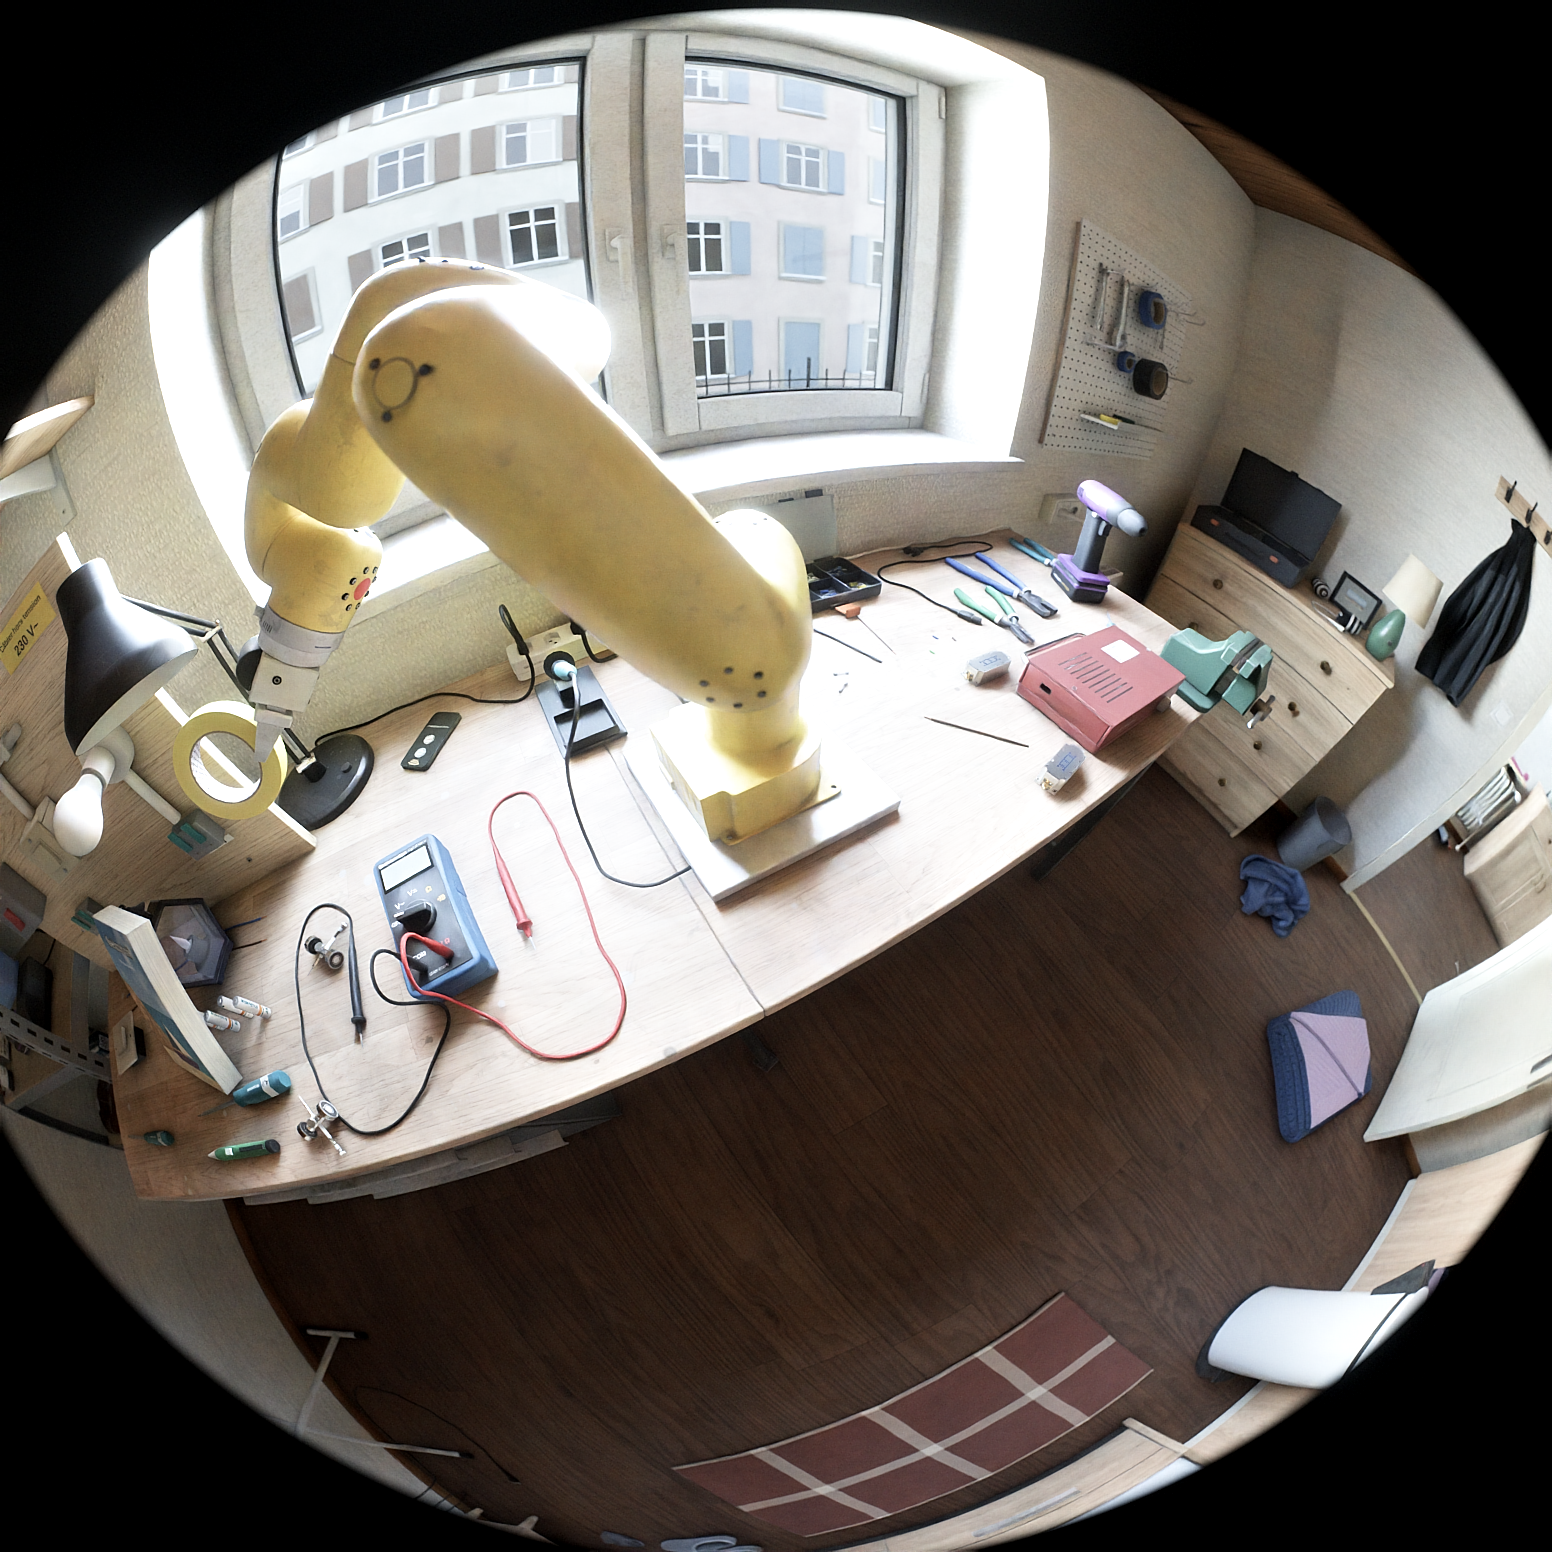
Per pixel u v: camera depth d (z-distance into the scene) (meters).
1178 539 1.160
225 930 0.380
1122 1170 0.832
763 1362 0.571
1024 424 0.769
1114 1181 0.816
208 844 0.335
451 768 0.540
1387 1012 0.884
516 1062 0.343
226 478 0.296
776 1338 0.623
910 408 0.874
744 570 0.193
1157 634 0.737
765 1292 0.714
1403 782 0.923
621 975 0.397
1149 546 1.426
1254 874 1.277
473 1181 0.841
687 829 0.469
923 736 0.565
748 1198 0.877
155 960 0.215
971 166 0.303
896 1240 0.795
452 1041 0.349
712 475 0.652
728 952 0.412
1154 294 0.470
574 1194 0.857
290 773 0.517
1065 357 0.626
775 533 0.274
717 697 0.240
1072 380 0.681
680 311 0.533
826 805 0.486
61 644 0.114
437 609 0.563
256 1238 0.487
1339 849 1.148
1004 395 0.732
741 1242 0.803
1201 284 0.471
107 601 0.116
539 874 0.456
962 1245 0.769
